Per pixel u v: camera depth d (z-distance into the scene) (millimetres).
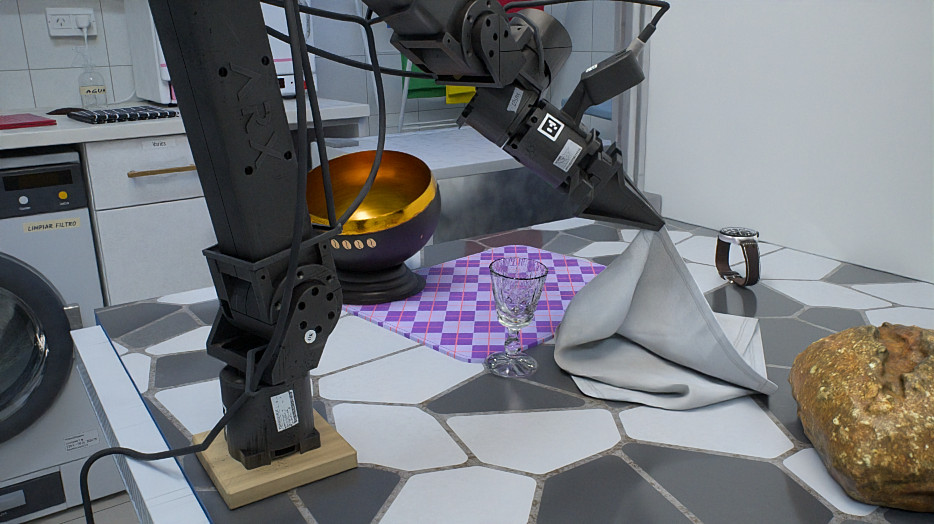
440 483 528
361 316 832
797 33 988
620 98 1221
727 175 1117
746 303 852
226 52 451
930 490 467
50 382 1699
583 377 679
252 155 476
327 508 503
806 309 830
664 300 691
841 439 493
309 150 2305
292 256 453
